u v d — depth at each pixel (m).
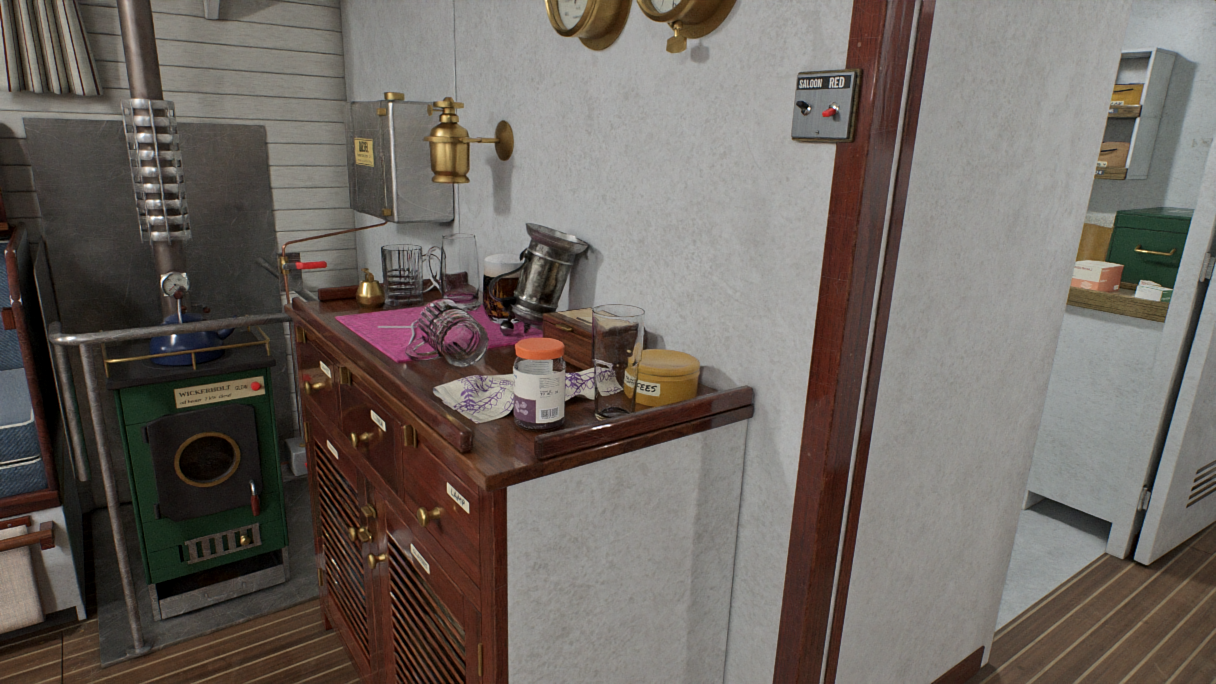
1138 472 2.236
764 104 1.022
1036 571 2.225
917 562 1.450
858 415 1.187
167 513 1.782
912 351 1.237
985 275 1.320
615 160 1.320
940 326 1.271
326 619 1.850
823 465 1.019
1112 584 2.171
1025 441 1.617
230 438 1.821
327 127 2.508
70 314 2.203
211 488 1.828
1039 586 2.149
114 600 1.930
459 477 0.968
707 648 1.221
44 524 1.737
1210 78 2.616
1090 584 2.167
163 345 1.752
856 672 1.413
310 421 1.656
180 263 1.880
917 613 1.510
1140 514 2.299
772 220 1.039
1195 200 2.701
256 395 1.851
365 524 1.388
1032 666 1.815
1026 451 1.634
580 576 1.002
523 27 1.513
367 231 2.537
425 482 1.074
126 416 1.692
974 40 1.115
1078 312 2.364
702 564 1.156
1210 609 2.067
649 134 1.233
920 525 1.417
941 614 1.583
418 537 1.137
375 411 1.230
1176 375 2.155
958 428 1.409
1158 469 2.193
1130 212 2.465
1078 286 2.407
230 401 1.818
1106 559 2.303
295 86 2.417
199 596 1.894
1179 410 2.128
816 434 1.021
